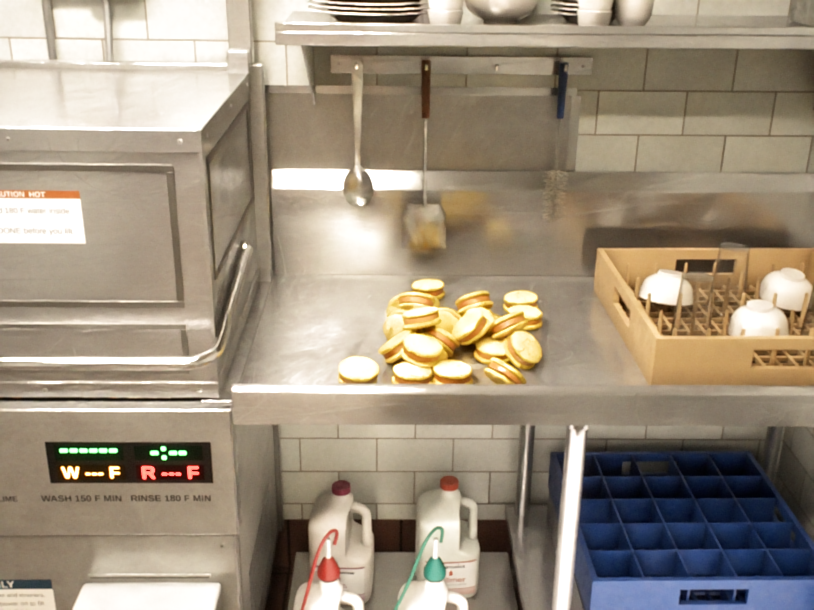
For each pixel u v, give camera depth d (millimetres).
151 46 2144
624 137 2238
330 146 2236
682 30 1799
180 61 2158
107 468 1741
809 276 2238
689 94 2203
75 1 2106
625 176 2258
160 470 1745
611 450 2557
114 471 1744
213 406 1716
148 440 1724
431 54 2160
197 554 1833
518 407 1710
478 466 2570
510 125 2224
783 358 1899
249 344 1957
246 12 2053
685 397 1708
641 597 1981
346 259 2310
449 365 1790
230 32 2068
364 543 2374
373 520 2625
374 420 1716
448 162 2254
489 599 2401
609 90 2197
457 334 1875
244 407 1702
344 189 2218
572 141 2239
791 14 2017
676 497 2357
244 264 1931
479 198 2257
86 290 1656
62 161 1570
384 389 1698
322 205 2258
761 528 2169
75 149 1559
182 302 1665
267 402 1699
